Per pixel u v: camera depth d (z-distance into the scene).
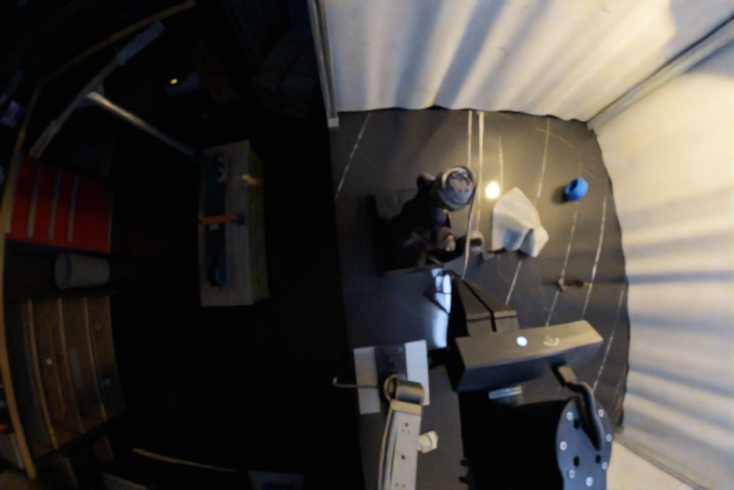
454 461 0.543
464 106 0.657
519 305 0.596
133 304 1.420
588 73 0.438
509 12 0.319
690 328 0.354
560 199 0.631
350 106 0.641
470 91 0.583
